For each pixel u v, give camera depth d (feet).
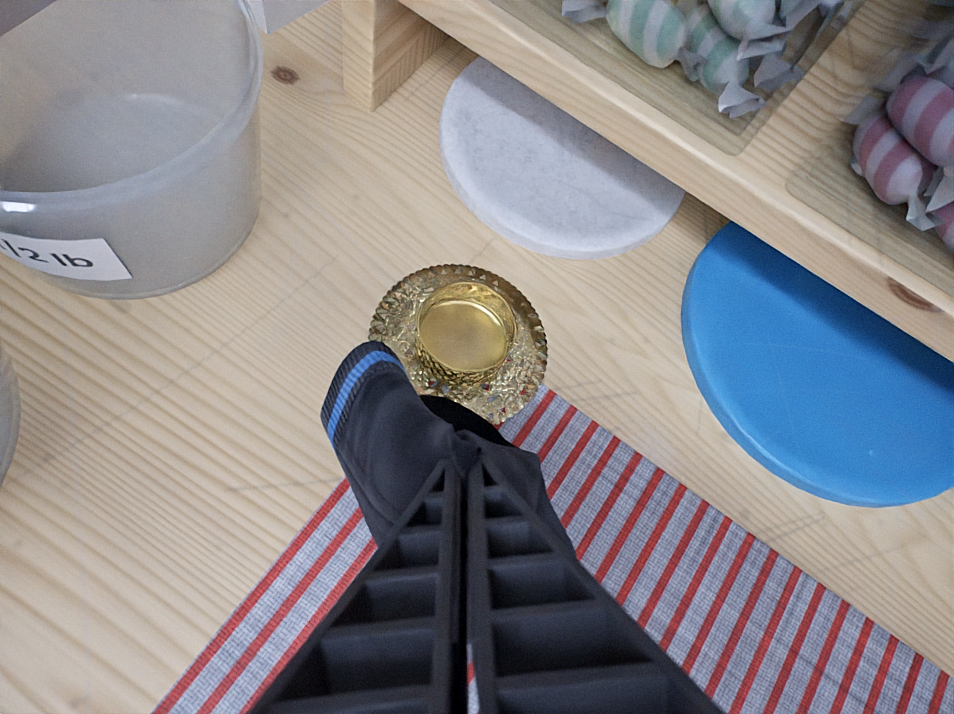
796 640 0.893
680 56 0.728
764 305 1.064
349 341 0.955
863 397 1.030
